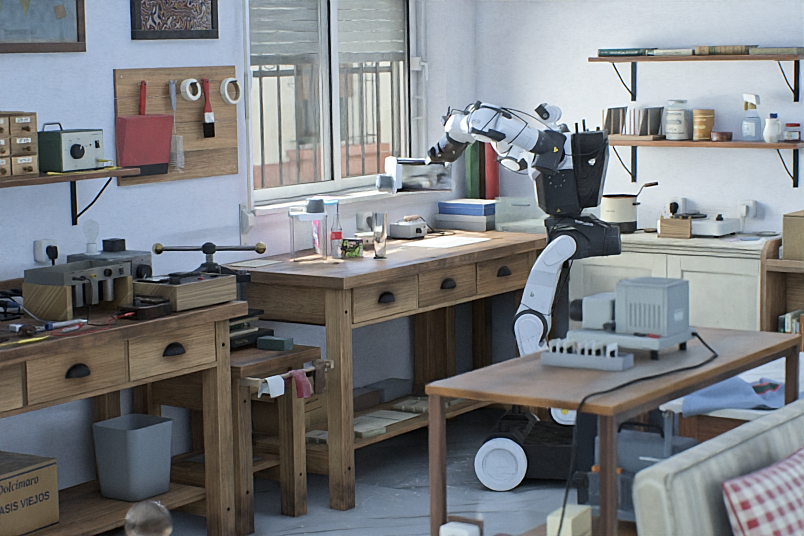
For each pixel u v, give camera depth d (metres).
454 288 7.050
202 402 6.262
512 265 7.412
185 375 6.294
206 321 5.760
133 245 6.428
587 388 3.720
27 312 5.555
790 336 4.325
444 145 6.836
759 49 7.260
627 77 7.836
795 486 3.752
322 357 7.411
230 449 5.976
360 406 7.312
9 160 5.662
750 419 4.521
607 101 7.906
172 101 6.483
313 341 7.354
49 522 5.559
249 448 6.203
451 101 8.117
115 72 6.281
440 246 7.228
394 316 6.720
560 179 6.741
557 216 6.826
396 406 7.290
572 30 7.966
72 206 6.155
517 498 6.664
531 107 8.132
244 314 5.919
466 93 8.218
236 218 6.899
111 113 6.296
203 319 5.747
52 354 5.198
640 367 3.949
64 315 5.549
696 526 3.595
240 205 6.902
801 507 3.716
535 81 8.105
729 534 3.703
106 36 6.254
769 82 7.460
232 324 6.354
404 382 7.576
